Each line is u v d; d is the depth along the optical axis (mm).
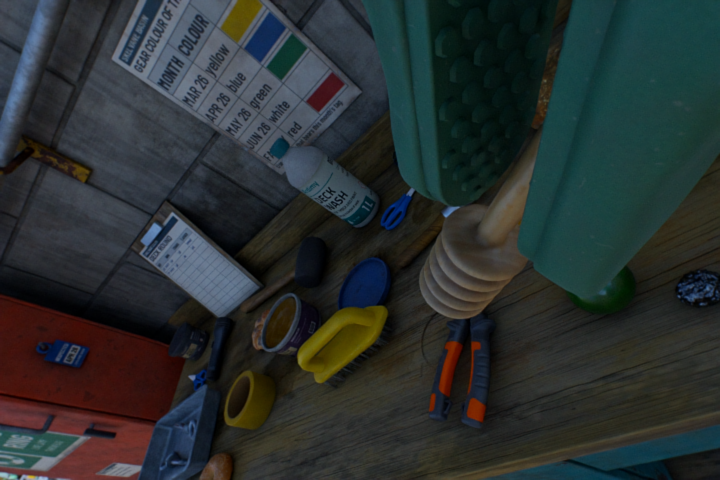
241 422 635
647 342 303
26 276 1026
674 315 299
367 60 660
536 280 403
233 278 950
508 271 75
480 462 354
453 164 52
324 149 791
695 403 266
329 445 511
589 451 316
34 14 525
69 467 1293
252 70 655
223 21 595
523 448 333
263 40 620
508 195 65
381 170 776
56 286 1067
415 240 558
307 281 726
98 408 969
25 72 574
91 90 666
